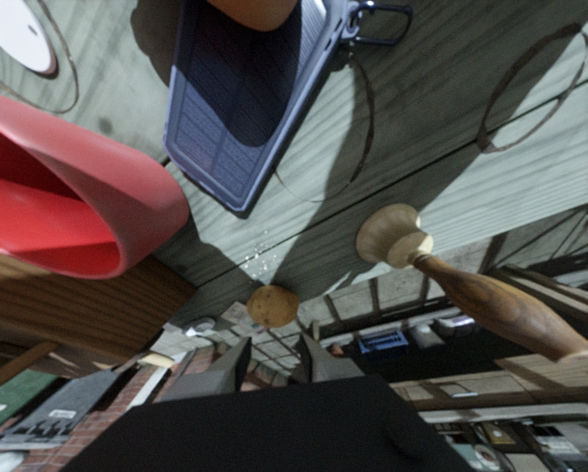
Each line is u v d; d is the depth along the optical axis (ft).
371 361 4.498
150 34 0.298
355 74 0.330
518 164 0.437
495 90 0.344
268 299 0.601
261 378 7.497
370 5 0.253
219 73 0.299
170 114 0.335
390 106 0.361
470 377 2.489
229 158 0.389
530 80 0.335
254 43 0.277
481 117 0.374
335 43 0.284
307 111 0.367
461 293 0.274
